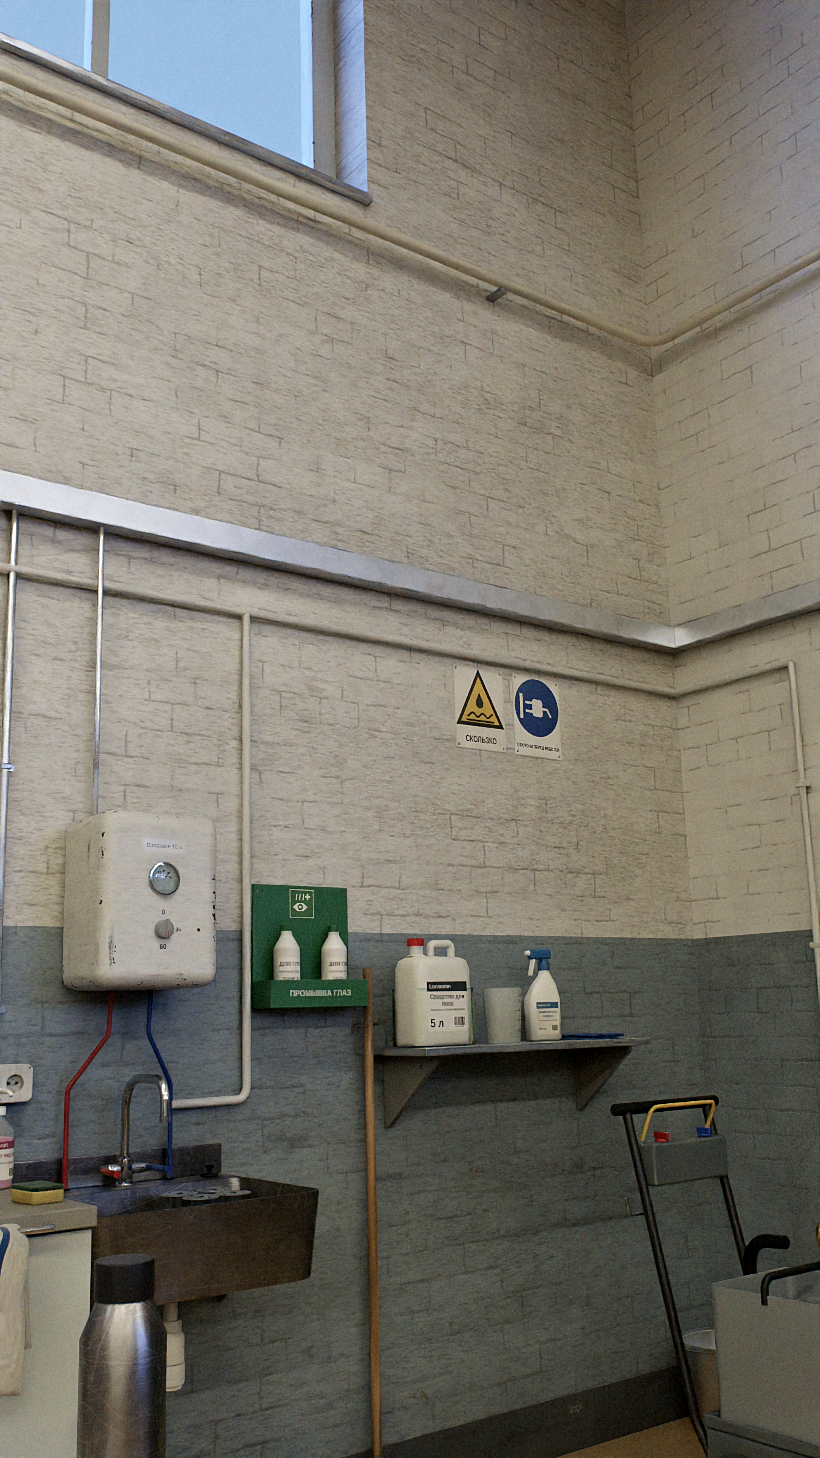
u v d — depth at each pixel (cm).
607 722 430.9
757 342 443.0
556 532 433.2
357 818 361.2
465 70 449.3
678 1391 394.1
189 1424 299.6
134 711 325.4
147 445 342.4
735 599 438.6
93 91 353.0
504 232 445.7
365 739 368.1
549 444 439.3
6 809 297.9
